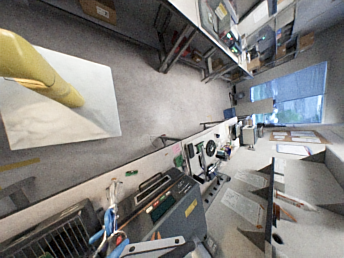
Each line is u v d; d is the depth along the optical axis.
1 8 0.654
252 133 1.573
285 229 0.545
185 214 0.366
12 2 0.682
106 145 1.057
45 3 0.676
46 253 0.236
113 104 0.502
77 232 0.293
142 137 1.339
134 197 0.396
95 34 0.993
